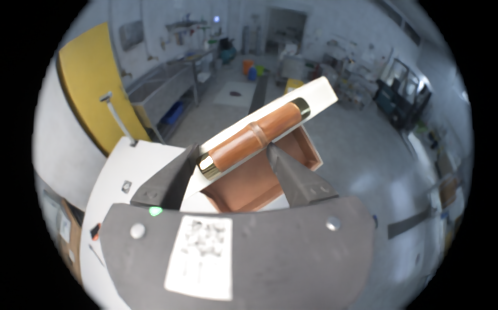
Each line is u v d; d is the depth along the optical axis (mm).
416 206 1173
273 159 114
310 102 146
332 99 152
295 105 117
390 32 3522
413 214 1087
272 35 7823
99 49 335
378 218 1198
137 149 662
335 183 1554
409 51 3512
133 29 705
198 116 2146
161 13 1019
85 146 482
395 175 1663
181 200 75
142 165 602
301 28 6928
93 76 406
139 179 549
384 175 1658
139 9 611
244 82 3038
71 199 270
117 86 715
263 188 314
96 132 593
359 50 3685
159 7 895
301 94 144
